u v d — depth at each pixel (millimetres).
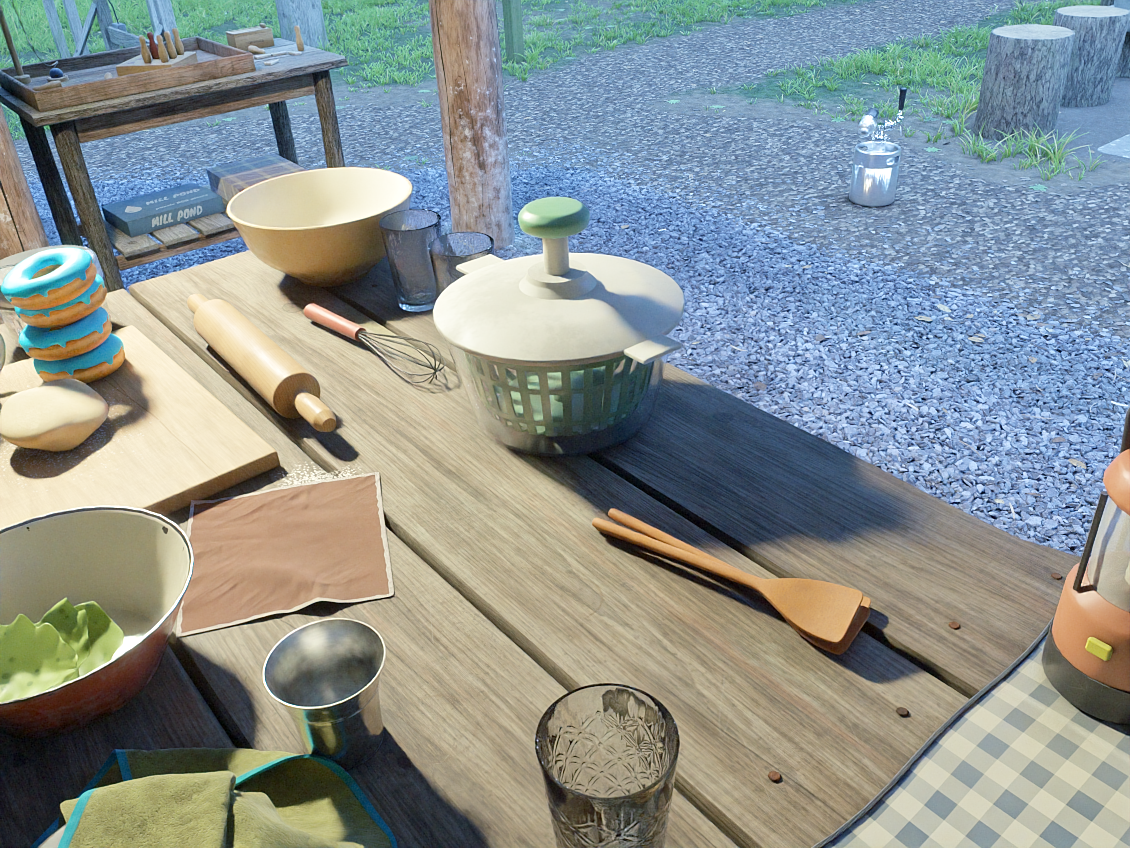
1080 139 4221
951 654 739
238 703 731
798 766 660
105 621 779
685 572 833
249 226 1284
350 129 4934
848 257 3262
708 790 647
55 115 2505
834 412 2436
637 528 862
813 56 5855
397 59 6246
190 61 2853
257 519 923
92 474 968
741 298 3042
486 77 3162
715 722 695
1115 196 3622
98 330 1112
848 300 3008
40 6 8151
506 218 3447
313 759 664
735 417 1041
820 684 721
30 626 730
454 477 970
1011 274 3078
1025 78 4093
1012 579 806
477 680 739
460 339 932
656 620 786
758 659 745
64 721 691
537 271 982
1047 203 3594
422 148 4586
